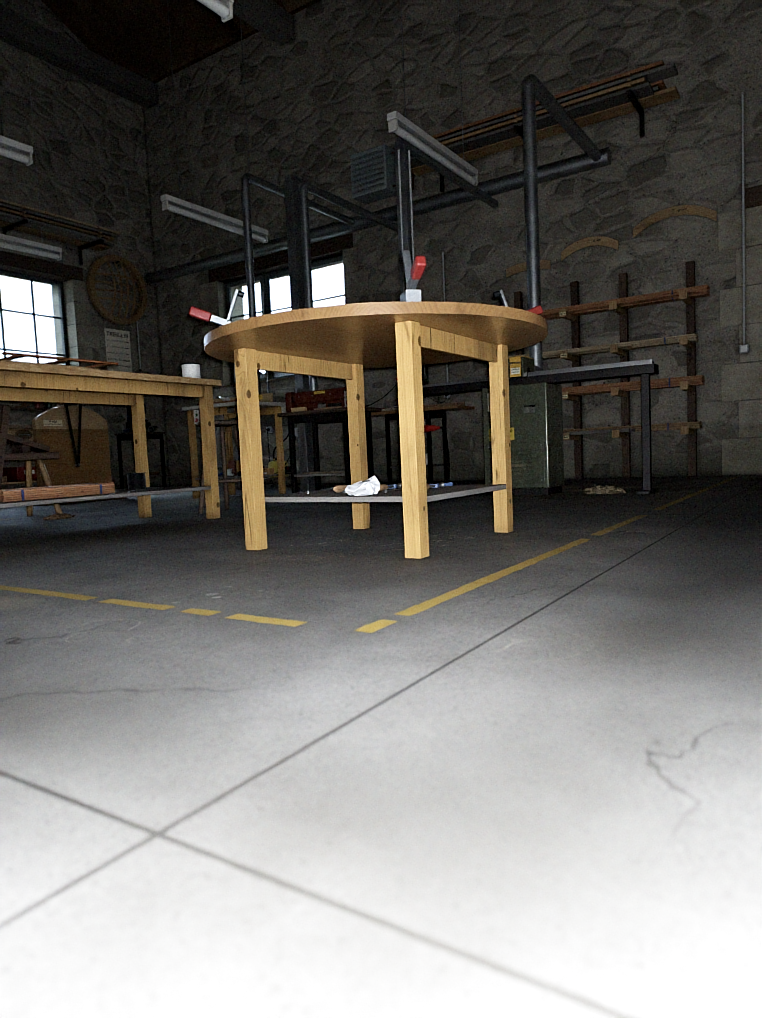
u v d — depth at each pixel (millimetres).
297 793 721
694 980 450
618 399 7072
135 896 565
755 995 436
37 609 1746
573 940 489
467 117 7687
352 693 1023
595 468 7259
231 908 544
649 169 6727
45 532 3875
